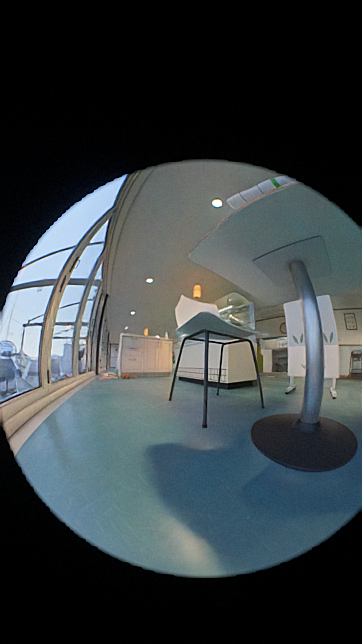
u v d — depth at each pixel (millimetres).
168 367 3016
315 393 326
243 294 3697
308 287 316
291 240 231
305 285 321
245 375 1547
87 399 658
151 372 2805
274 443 322
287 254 305
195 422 544
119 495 127
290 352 1207
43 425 195
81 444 230
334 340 816
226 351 1346
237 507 134
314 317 320
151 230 1020
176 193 449
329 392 960
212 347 1512
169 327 7649
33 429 134
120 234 908
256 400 916
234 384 1472
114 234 829
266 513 107
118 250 1230
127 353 2384
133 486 163
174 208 695
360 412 350
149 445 334
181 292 3044
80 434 276
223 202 614
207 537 73
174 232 1142
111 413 527
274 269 420
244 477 216
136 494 145
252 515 110
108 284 2042
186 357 1959
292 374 1191
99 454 225
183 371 2027
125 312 3943
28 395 195
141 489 162
